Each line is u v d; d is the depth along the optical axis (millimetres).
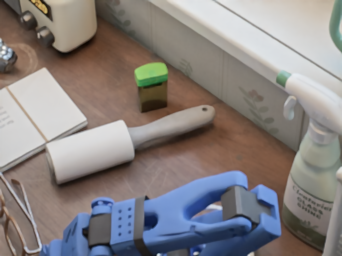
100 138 1164
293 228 1116
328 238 921
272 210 893
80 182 1179
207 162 1201
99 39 1350
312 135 998
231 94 1278
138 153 1210
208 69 1284
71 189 1172
